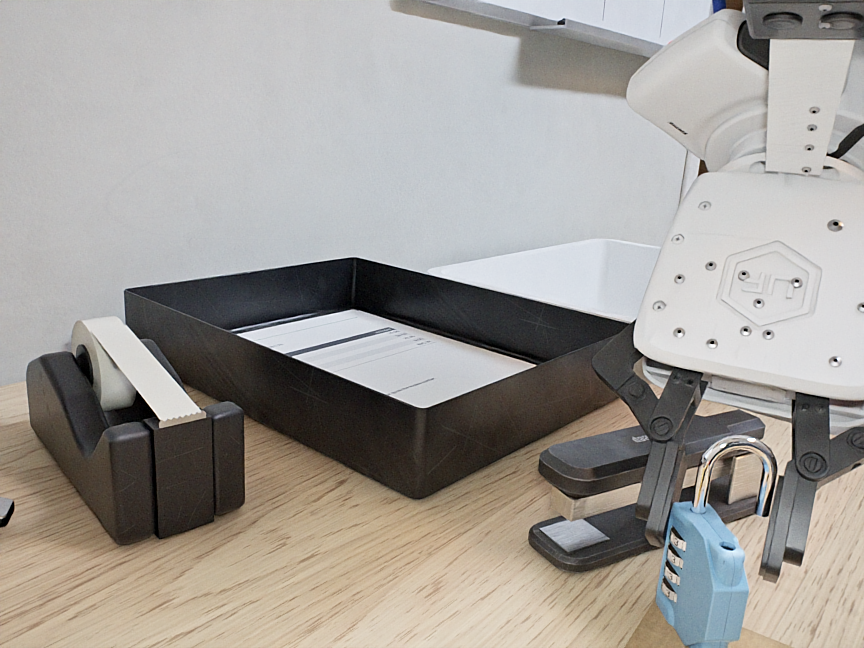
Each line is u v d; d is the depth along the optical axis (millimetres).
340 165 775
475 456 422
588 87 1144
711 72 320
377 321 708
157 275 637
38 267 558
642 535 360
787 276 307
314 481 409
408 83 828
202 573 324
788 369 292
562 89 1086
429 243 920
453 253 964
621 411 536
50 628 285
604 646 294
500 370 591
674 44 328
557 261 1091
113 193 591
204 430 345
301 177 738
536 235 1119
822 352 290
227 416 351
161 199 624
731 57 308
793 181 325
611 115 1223
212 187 660
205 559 334
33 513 362
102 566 325
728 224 326
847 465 288
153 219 623
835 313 295
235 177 677
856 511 412
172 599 306
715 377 321
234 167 674
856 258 301
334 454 430
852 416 317
